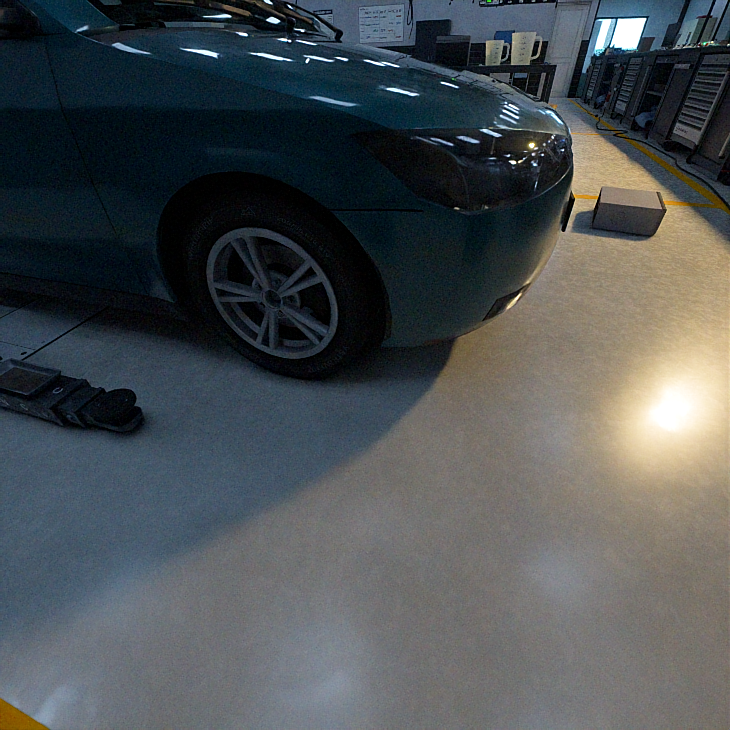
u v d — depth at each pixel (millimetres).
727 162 3121
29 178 1059
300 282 1038
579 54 10604
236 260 1196
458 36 2549
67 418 1097
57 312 1697
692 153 3671
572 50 10672
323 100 739
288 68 794
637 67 5914
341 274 960
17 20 824
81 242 1165
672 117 4350
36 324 1619
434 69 1062
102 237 1120
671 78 4532
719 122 3358
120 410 1042
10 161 1043
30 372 1191
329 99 741
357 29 11858
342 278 966
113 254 1159
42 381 1154
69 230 1145
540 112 1003
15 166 1048
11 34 840
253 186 936
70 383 1158
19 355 1441
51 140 960
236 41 883
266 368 1300
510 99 984
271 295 1130
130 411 1100
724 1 9965
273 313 1140
